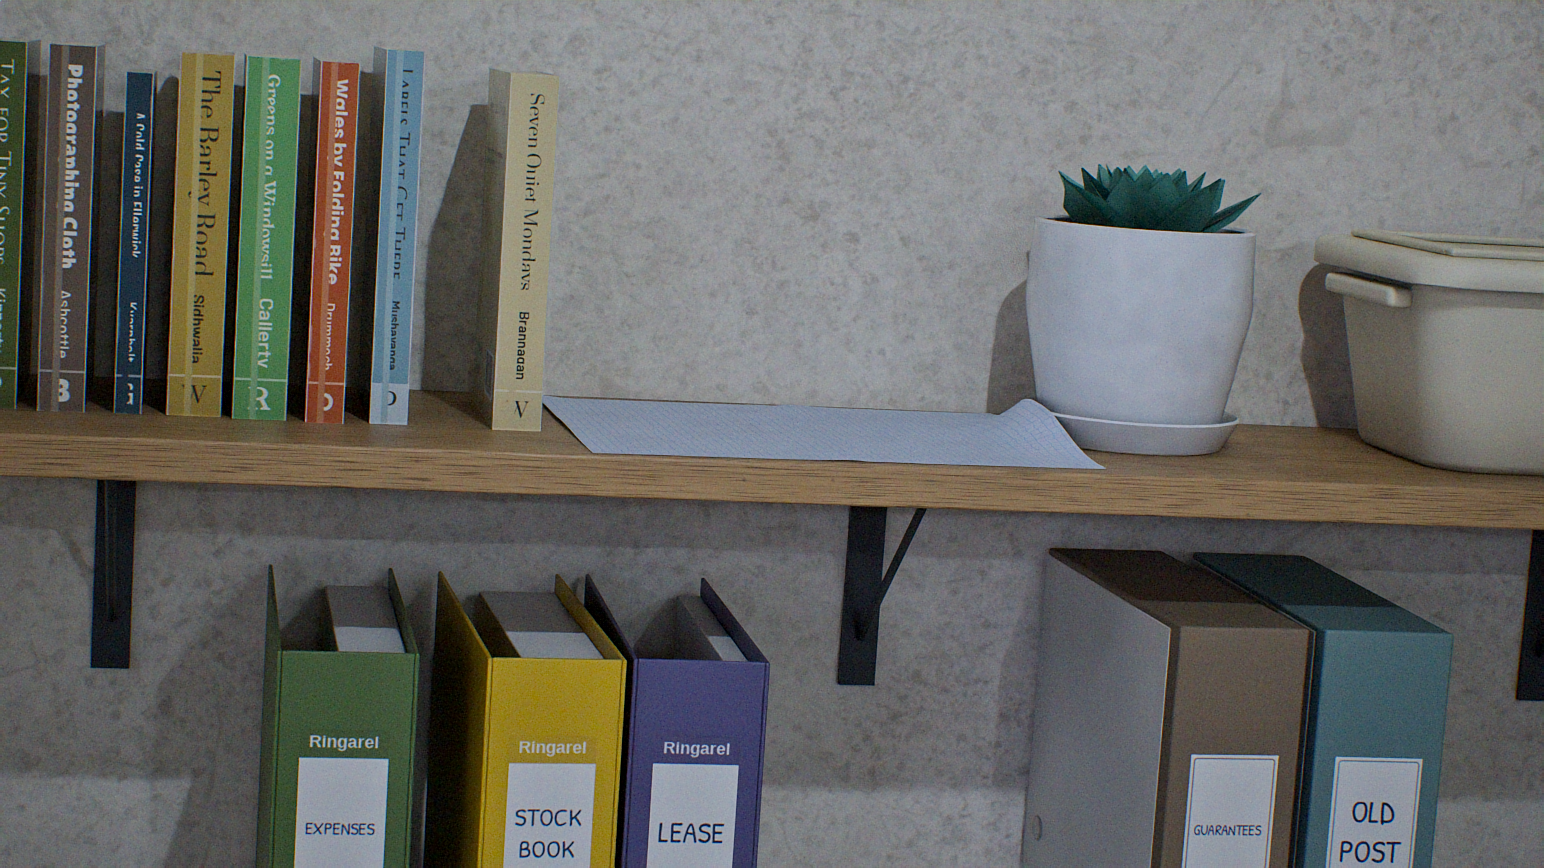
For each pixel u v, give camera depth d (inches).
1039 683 70.90
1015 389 70.37
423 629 68.51
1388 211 71.49
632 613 69.39
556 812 59.59
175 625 67.42
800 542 69.91
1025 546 70.97
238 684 67.88
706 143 68.14
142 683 67.47
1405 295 64.75
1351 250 66.99
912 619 70.70
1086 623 67.64
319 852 58.95
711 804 60.33
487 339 63.56
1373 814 63.17
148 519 66.97
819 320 69.23
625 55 67.51
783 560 69.89
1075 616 68.43
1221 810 62.49
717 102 68.06
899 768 71.17
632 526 69.09
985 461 61.70
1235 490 61.72
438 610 67.37
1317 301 71.48
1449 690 73.58
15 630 66.76
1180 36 69.90
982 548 70.78
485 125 67.14
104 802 67.69
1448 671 63.02
